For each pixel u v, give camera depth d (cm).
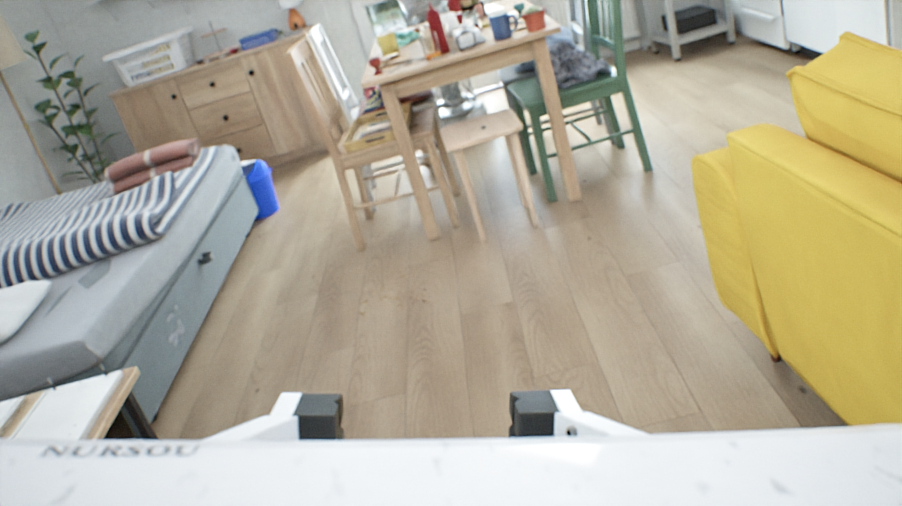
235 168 380.9
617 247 268.3
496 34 283.6
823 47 368.2
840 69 127.0
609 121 352.9
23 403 180.8
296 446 12.4
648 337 214.0
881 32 310.4
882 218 102.0
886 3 244.9
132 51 467.5
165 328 261.4
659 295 232.2
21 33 453.3
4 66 375.4
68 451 11.9
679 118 372.3
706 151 324.9
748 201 146.1
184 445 12.2
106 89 517.9
